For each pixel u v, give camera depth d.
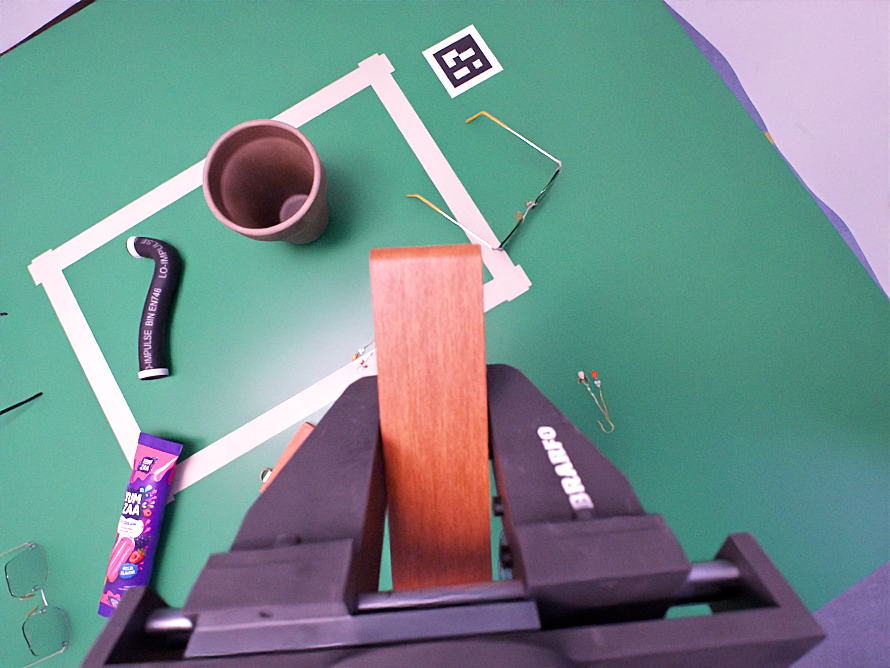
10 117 0.458
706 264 0.415
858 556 0.380
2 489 0.410
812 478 0.389
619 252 0.419
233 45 0.459
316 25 0.459
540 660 0.060
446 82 0.446
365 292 0.422
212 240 0.433
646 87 0.439
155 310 0.404
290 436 0.408
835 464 0.390
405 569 0.130
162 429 0.412
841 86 0.349
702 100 0.435
